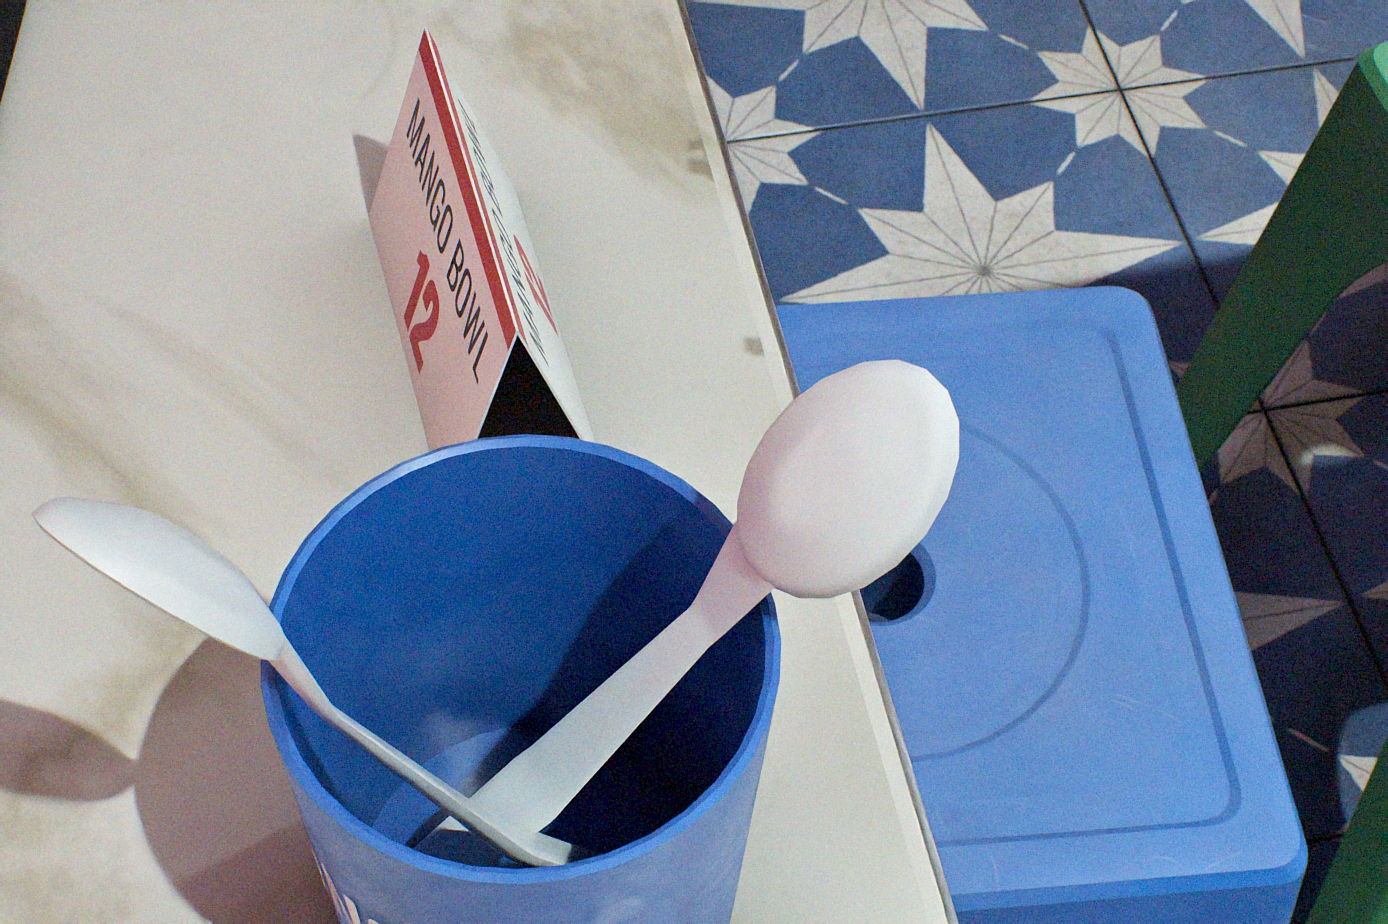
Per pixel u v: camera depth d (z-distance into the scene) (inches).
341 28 22.54
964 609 32.30
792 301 58.62
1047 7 65.55
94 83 21.99
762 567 13.72
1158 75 63.99
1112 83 63.75
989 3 65.58
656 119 21.90
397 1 22.79
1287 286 42.97
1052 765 30.75
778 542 13.51
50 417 19.56
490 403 18.03
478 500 15.27
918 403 13.01
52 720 17.79
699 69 22.36
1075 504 33.37
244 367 19.95
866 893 17.10
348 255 20.76
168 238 20.82
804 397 13.53
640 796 17.32
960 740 31.02
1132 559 32.79
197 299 20.40
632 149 21.66
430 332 19.37
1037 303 35.60
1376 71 39.12
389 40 22.46
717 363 20.12
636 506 15.12
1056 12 65.43
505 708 17.42
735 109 62.73
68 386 19.77
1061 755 30.85
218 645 18.24
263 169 21.37
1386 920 42.98
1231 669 31.68
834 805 17.53
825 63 63.91
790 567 13.53
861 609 18.63
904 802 17.57
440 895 13.32
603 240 20.95
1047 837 30.08
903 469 13.00
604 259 20.81
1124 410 34.48
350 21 22.60
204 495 19.12
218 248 20.77
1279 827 30.24
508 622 16.50
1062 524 33.22
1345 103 40.05
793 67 63.78
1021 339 35.26
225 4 22.70
